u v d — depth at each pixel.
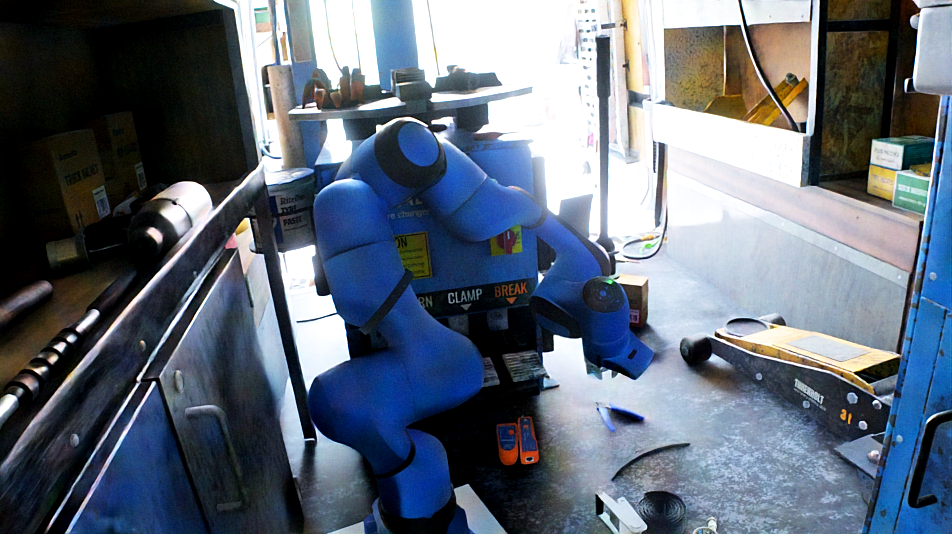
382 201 0.920
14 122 0.769
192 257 0.657
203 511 0.579
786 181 1.424
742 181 1.712
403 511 0.882
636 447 1.237
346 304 0.839
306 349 1.807
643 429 1.292
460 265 1.317
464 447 1.298
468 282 1.332
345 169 0.942
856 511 0.981
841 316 1.356
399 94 1.284
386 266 0.848
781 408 1.298
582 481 1.158
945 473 0.637
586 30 2.898
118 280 0.579
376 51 1.795
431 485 0.876
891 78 1.326
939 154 0.603
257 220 1.195
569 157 7.193
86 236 0.743
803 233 1.459
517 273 1.343
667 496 1.040
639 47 2.568
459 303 1.344
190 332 0.631
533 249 1.330
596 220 4.705
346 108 1.291
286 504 0.948
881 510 0.749
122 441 0.433
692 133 1.853
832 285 1.376
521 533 1.045
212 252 0.743
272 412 0.963
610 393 1.439
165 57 1.063
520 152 1.258
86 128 0.942
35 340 0.500
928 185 1.094
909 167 1.182
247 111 1.117
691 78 2.058
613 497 1.106
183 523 0.521
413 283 1.314
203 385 0.647
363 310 0.833
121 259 0.717
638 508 1.023
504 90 1.343
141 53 1.053
